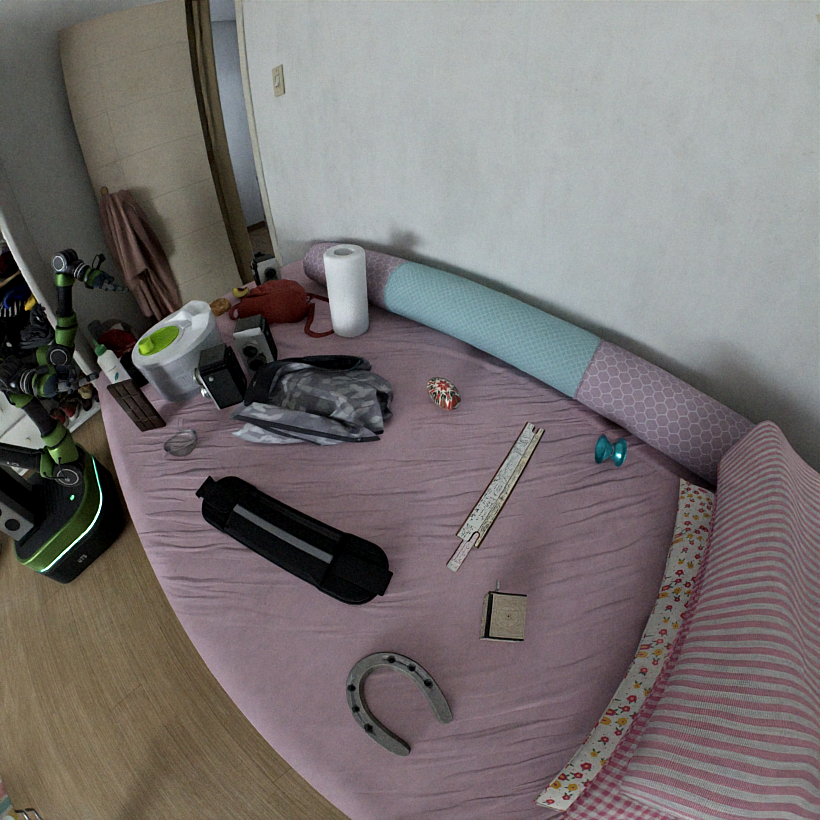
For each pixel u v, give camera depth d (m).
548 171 0.553
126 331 1.496
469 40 0.433
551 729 0.274
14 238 0.608
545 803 0.185
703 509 0.417
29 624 0.530
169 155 1.174
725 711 0.114
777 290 0.376
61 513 0.684
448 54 0.478
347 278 0.698
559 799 0.182
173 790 0.345
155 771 0.370
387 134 0.712
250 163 2.937
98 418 1.318
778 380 0.448
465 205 0.728
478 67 0.471
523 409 0.663
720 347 0.518
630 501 0.511
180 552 0.425
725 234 0.400
